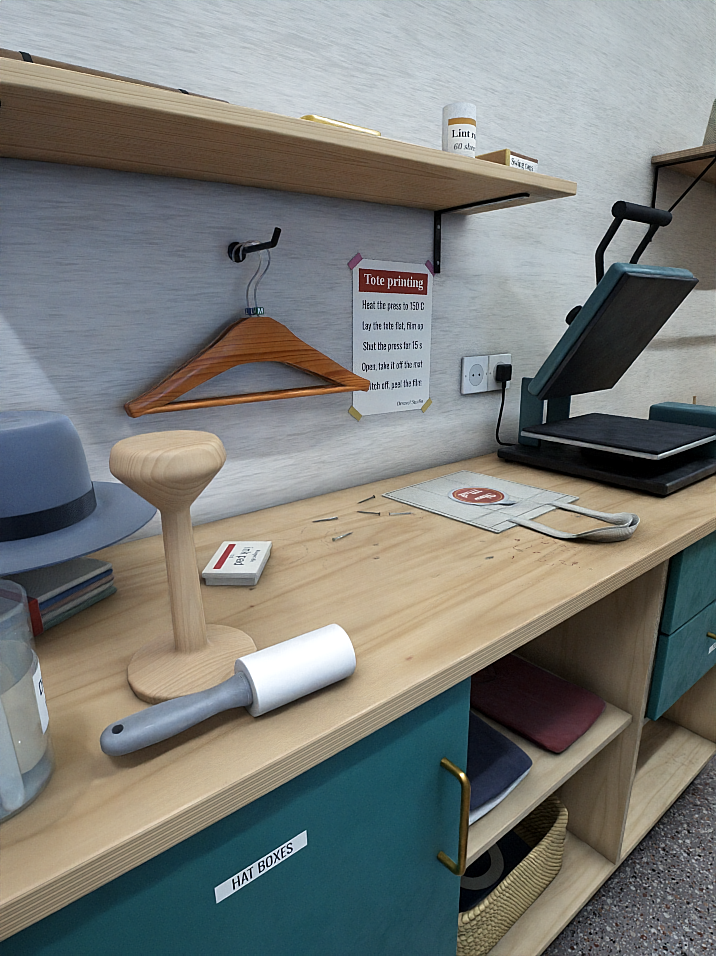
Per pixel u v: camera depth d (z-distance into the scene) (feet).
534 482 3.784
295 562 2.624
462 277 3.990
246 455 3.231
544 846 3.402
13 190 2.289
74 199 2.432
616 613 3.379
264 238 3.016
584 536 2.768
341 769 1.696
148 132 2.006
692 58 5.278
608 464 3.820
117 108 1.764
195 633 1.764
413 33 3.309
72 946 1.256
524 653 4.023
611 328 3.644
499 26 3.708
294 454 3.432
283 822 1.591
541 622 2.144
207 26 2.606
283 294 3.157
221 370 2.807
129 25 2.410
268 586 2.394
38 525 1.799
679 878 3.939
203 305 2.890
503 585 2.361
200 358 2.733
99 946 1.301
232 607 2.225
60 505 1.854
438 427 4.165
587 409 5.395
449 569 2.521
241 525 3.104
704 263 6.309
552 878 3.622
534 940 3.279
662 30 4.877
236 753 1.472
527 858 3.320
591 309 3.467
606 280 3.355
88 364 2.613
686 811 4.485
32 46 2.217
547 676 3.733
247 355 2.867
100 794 1.345
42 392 2.519
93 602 2.253
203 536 2.957
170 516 1.649
